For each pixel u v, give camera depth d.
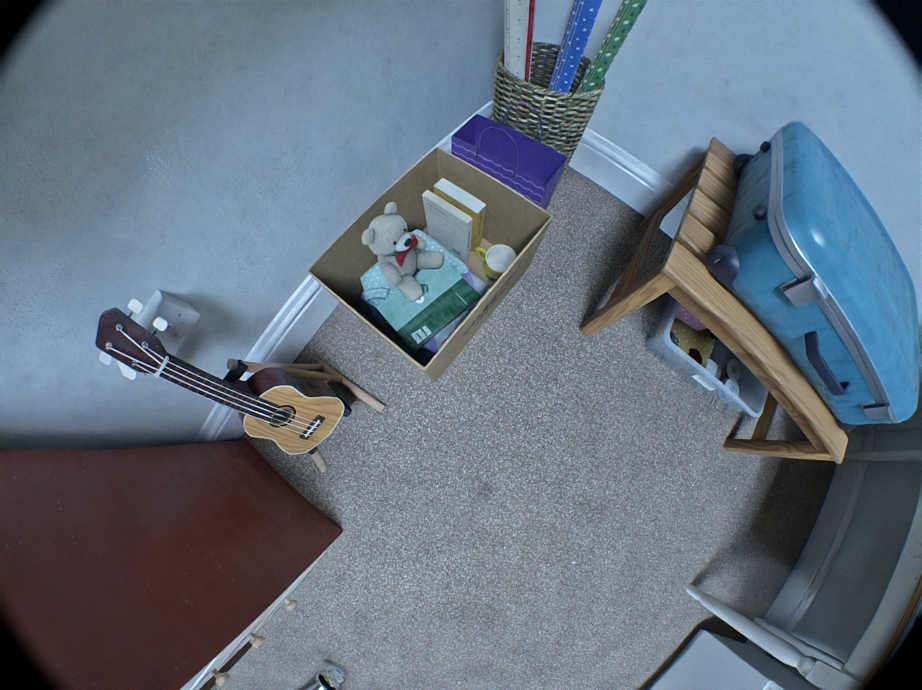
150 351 0.305
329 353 0.824
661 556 0.694
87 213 0.189
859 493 0.520
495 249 0.803
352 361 0.820
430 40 0.460
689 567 0.678
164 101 0.199
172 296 0.380
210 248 0.405
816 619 0.363
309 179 0.503
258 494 0.602
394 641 0.648
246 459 0.687
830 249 0.213
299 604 0.666
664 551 0.697
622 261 0.881
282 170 0.437
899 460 0.361
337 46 0.336
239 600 0.311
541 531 0.725
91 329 0.259
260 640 0.378
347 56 0.364
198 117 0.253
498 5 0.490
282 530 0.553
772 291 0.326
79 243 0.196
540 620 0.663
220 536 0.403
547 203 0.762
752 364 0.435
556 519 0.732
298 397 0.557
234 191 0.382
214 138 0.294
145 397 0.410
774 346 0.399
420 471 0.762
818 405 0.373
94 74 0.102
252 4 0.189
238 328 0.575
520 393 0.802
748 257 0.337
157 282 0.342
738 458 0.748
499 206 0.701
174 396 0.485
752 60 0.308
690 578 0.668
